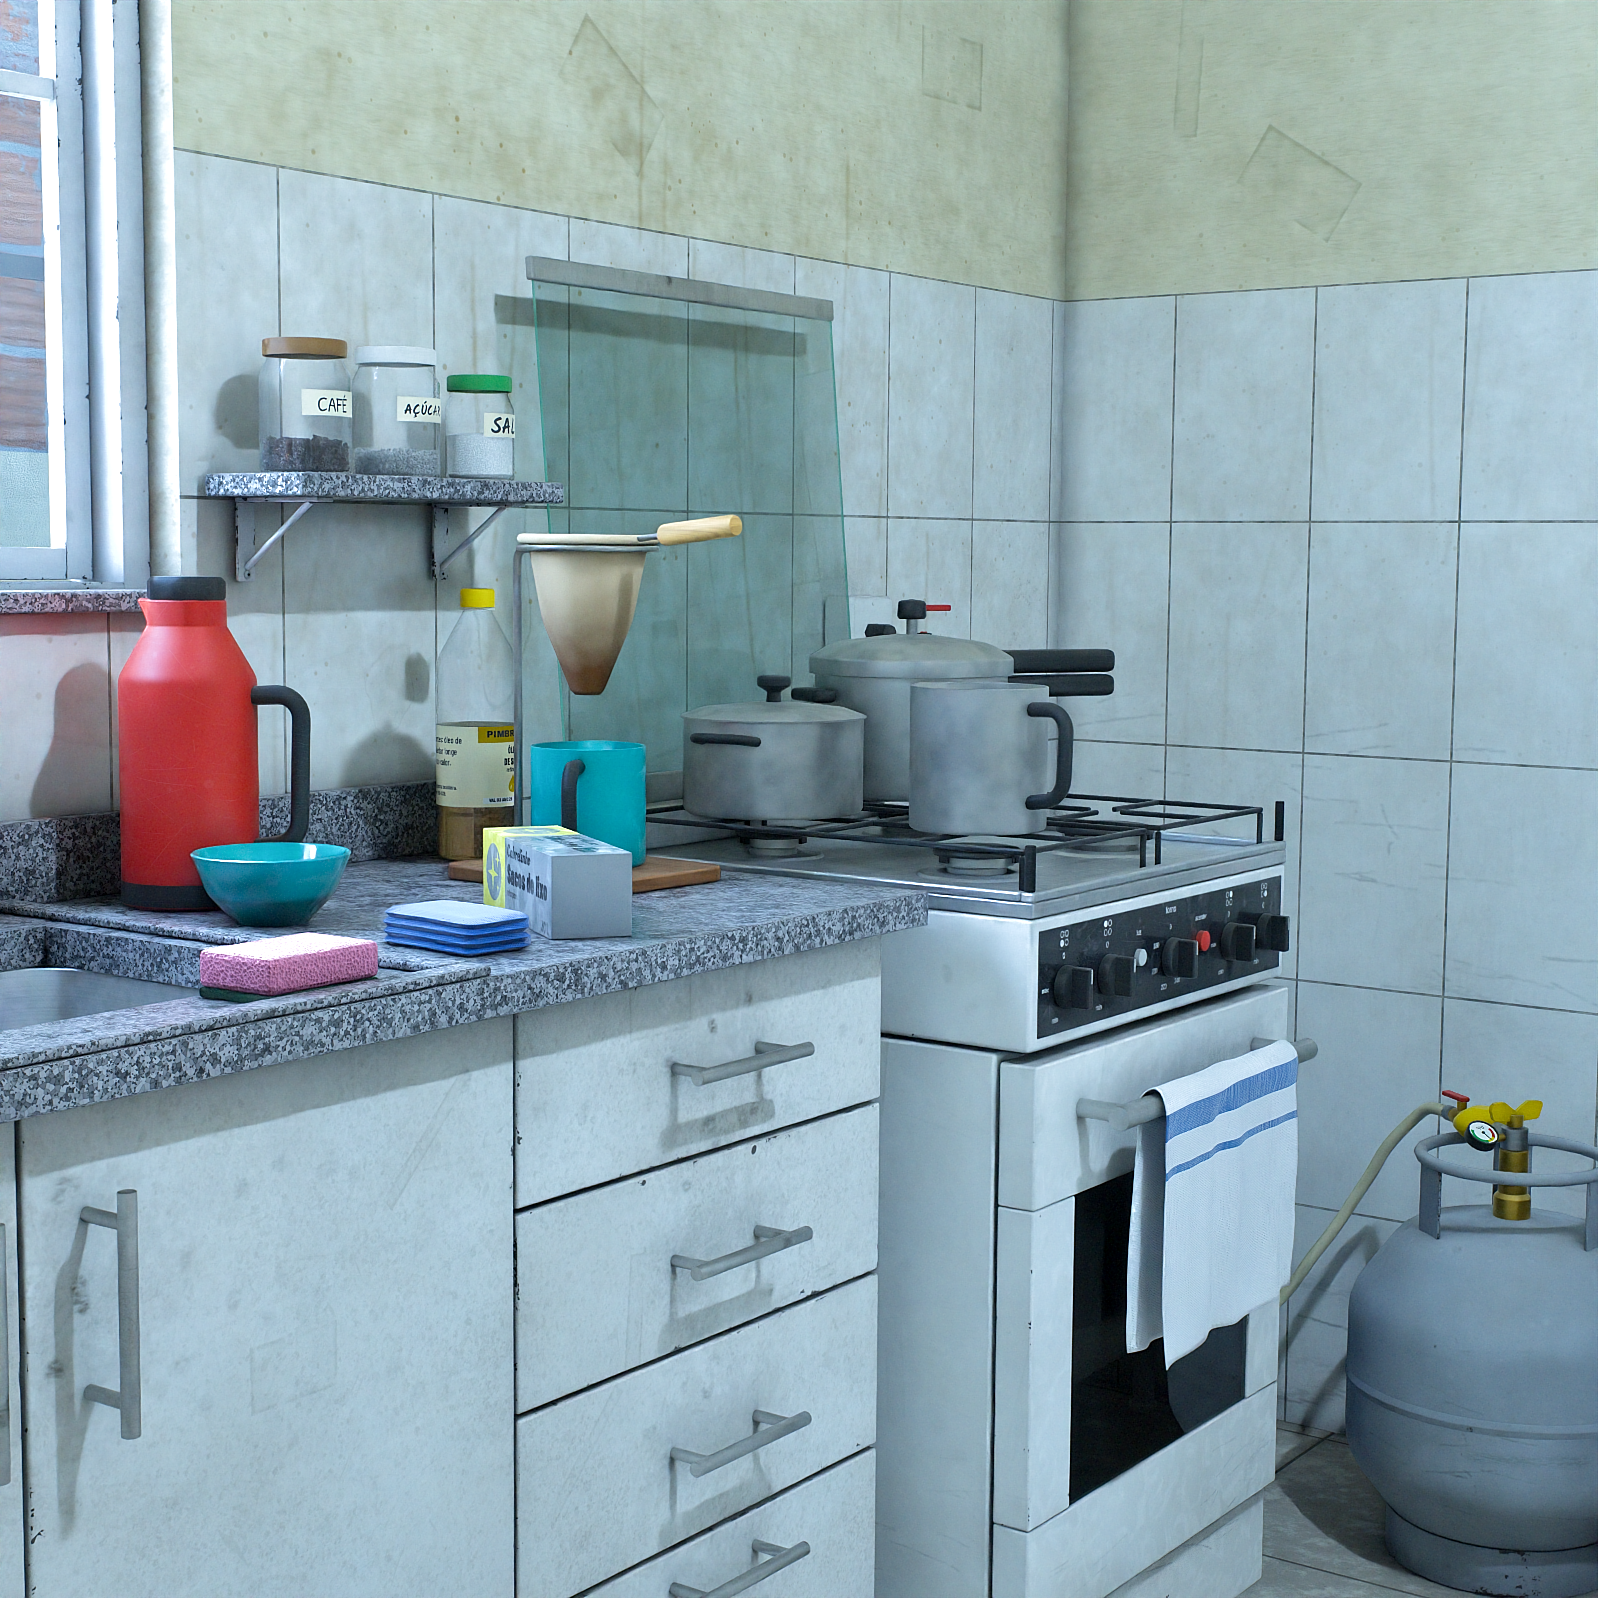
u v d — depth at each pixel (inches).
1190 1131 90.34
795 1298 83.61
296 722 80.78
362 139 92.29
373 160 92.81
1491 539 121.81
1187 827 132.63
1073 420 134.77
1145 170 131.15
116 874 83.88
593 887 75.05
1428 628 124.02
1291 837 129.17
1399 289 123.57
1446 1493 108.62
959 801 90.50
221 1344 63.07
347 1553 67.20
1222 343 129.33
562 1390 74.06
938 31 122.94
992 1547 89.10
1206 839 103.81
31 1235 58.10
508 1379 72.06
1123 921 91.08
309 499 85.77
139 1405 58.84
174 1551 62.26
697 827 102.54
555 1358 73.70
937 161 123.62
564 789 84.38
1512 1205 112.33
